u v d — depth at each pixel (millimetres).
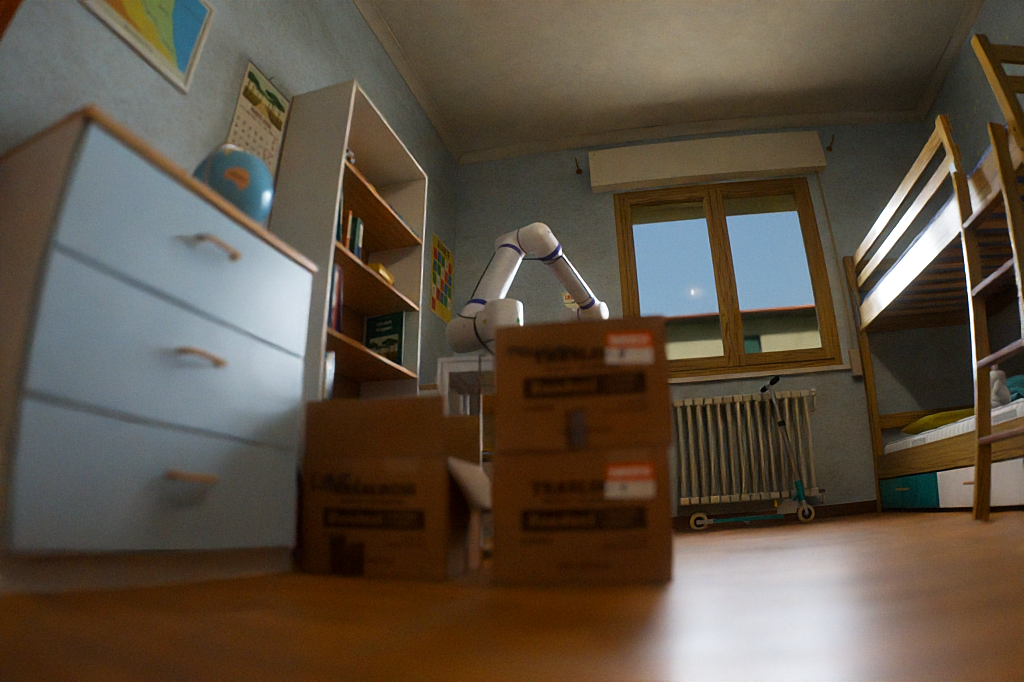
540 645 658
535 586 1184
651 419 1259
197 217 1094
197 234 1093
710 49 3207
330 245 1929
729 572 1223
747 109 3758
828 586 888
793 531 2306
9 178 834
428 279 3640
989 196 1535
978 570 765
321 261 1921
